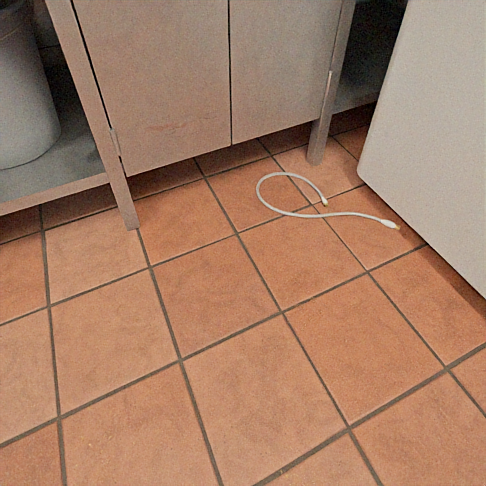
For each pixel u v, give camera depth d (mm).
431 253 713
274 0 567
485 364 564
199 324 619
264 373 561
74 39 483
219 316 629
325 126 820
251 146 965
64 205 824
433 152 600
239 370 565
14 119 603
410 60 587
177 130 650
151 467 481
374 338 596
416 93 596
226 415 522
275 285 670
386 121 677
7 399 543
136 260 716
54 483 471
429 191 633
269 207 802
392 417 516
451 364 567
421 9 542
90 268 705
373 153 738
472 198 558
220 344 594
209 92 627
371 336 599
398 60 609
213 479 471
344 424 512
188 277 685
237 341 597
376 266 696
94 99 548
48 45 921
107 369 571
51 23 893
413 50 576
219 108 659
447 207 607
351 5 638
